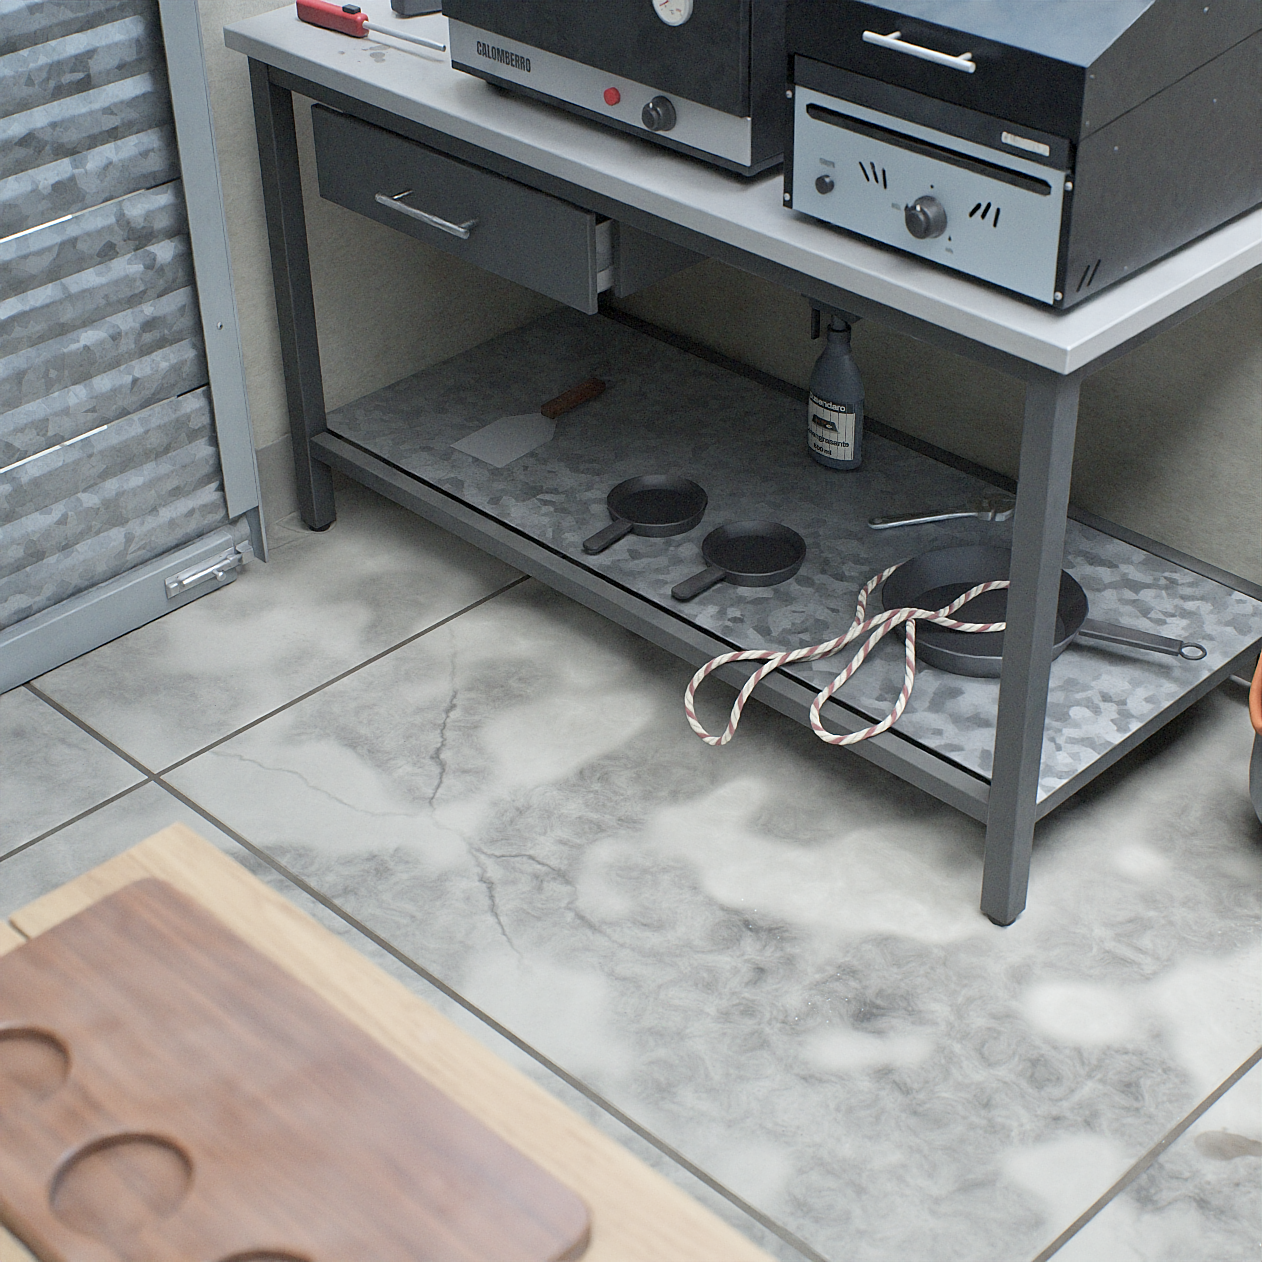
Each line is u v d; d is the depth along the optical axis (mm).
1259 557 2995
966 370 3231
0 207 2853
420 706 3072
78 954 1512
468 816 2874
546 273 2776
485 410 3402
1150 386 3008
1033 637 2440
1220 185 2375
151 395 3131
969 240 2297
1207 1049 2512
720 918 2706
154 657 3179
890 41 2224
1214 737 2983
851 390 3161
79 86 2871
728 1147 2405
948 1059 2507
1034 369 2283
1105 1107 2443
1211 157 2338
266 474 3429
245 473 3277
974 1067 2496
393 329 3508
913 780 2685
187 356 3148
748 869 2779
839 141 2368
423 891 2756
